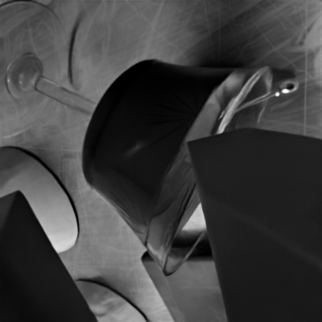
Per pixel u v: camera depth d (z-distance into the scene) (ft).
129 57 0.586
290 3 0.430
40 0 0.558
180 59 0.544
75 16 0.598
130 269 0.878
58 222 0.850
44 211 0.822
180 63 0.547
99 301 0.951
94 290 0.977
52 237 0.858
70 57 0.647
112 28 0.575
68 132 0.747
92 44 0.609
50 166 0.835
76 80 0.667
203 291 0.702
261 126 0.532
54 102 0.724
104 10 0.565
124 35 0.570
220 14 0.481
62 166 0.812
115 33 0.577
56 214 0.842
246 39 0.480
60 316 0.167
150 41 0.553
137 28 0.553
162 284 0.757
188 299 0.739
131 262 0.861
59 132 0.761
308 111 0.486
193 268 0.683
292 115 0.500
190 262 0.679
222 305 0.696
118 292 0.961
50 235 0.851
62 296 0.192
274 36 0.460
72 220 0.872
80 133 0.730
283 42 0.458
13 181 0.813
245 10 0.462
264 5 0.447
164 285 0.755
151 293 0.886
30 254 0.164
